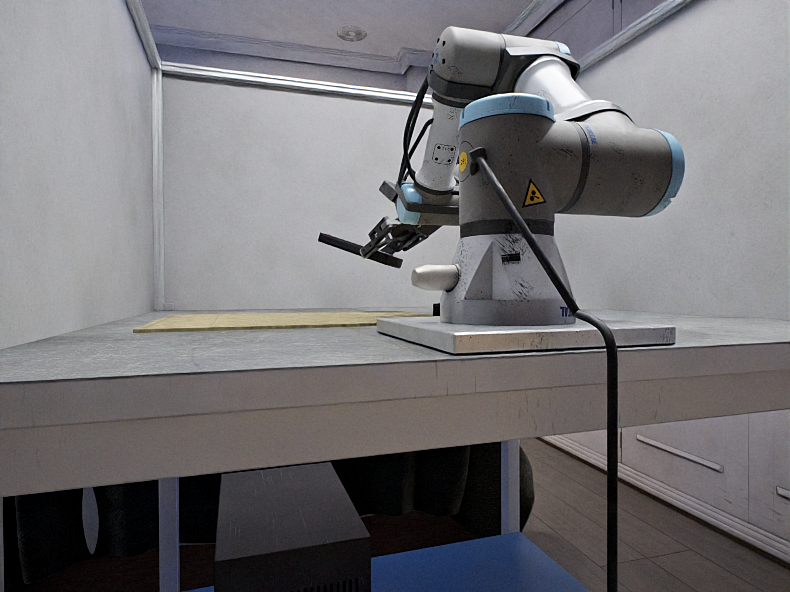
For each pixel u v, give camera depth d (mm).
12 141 427
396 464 1633
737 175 807
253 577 719
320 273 1286
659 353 393
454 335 351
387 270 1342
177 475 294
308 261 1276
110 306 752
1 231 405
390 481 1627
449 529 1740
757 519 1740
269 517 840
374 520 1662
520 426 366
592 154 451
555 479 2405
